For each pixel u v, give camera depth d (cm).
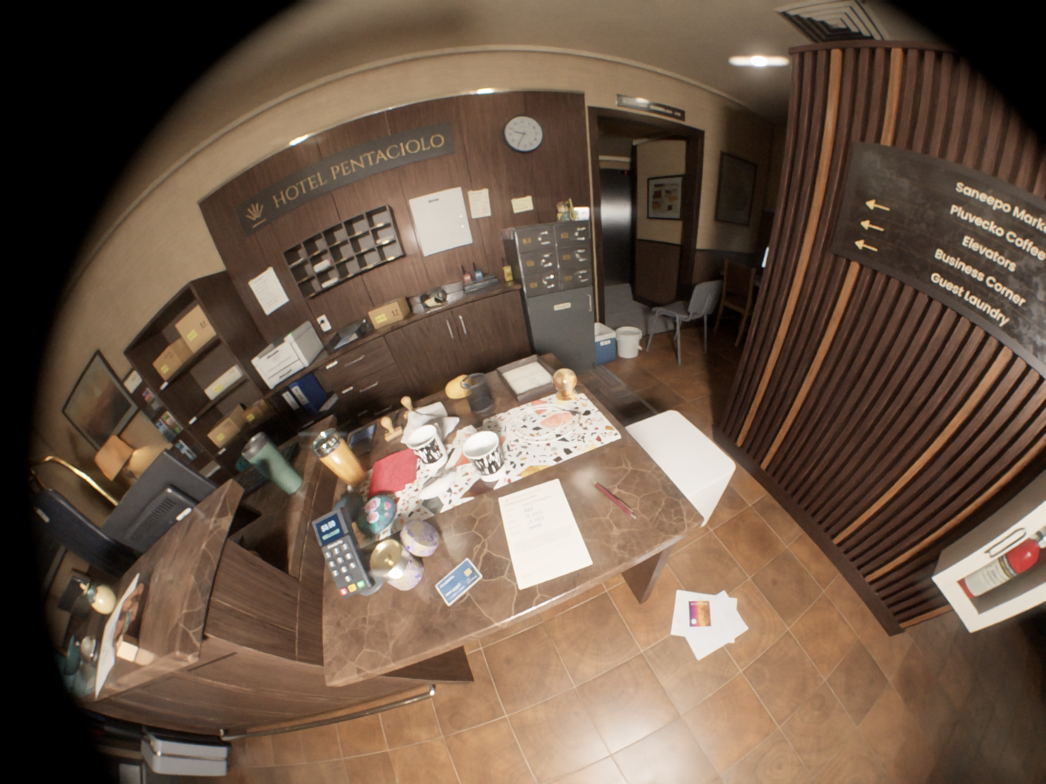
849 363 80.9
